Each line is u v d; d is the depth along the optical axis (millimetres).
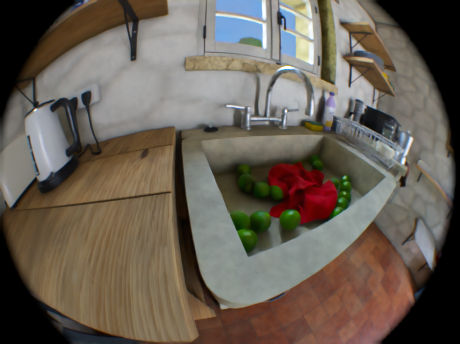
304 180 394
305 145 564
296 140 534
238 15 376
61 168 199
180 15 268
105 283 77
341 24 311
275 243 290
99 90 322
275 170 455
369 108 676
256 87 520
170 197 193
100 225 135
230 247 153
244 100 546
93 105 347
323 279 685
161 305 77
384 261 572
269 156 537
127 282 87
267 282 115
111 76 326
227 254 145
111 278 84
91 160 294
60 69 171
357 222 163
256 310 586
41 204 124
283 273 122
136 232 139
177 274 107
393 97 545
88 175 230
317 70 624
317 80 543
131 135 448
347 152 455
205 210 201
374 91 679
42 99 178
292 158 579
